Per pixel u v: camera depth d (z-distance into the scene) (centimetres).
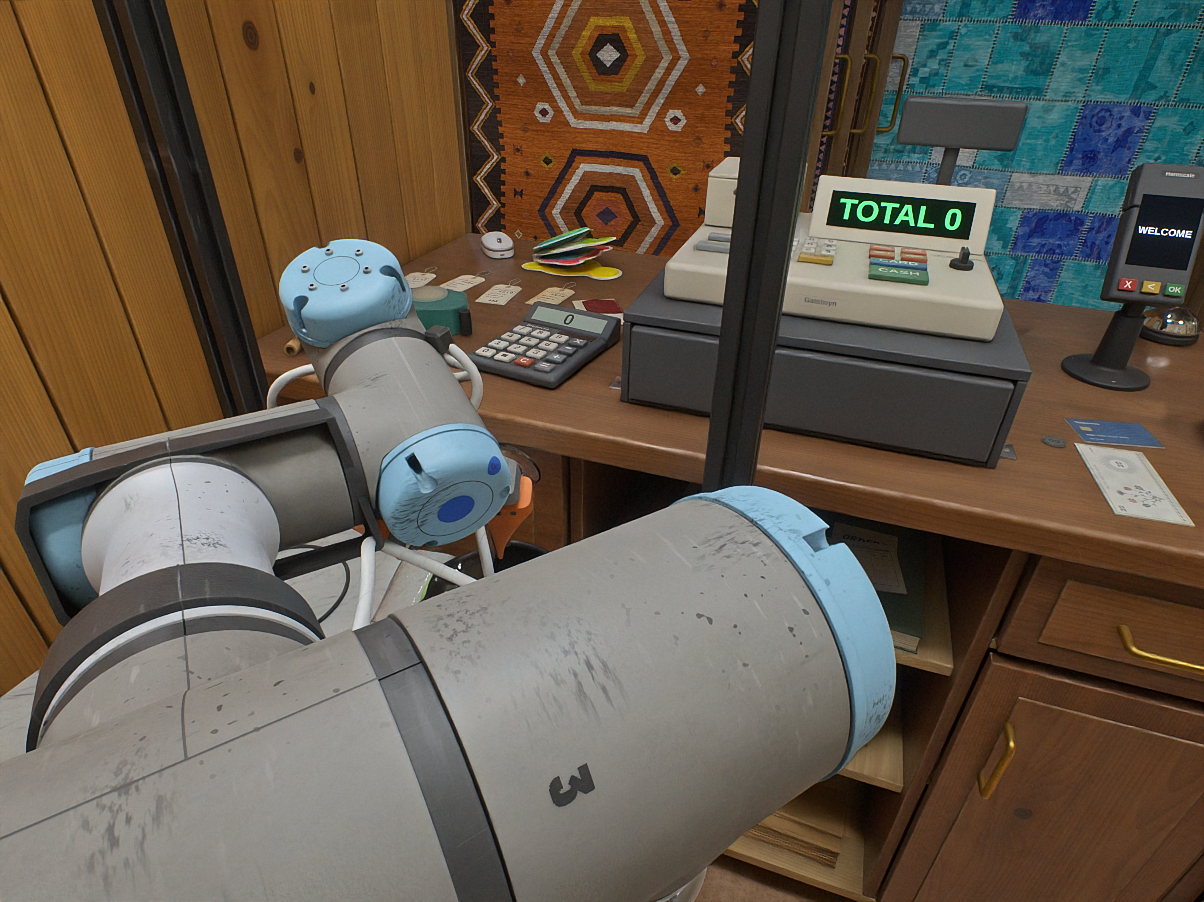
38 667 78.2
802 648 14.2
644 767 12.3
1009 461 75.0
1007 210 242.0
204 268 69.0
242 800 10.3
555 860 11.4
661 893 17.1
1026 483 71.5
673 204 245.3
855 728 14.9
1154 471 73.6
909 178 247.1
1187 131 215.6
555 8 226.6
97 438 79.5
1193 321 101.7
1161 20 205.0
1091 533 65.0
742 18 210.6
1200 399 88.5
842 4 208.0
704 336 76.8
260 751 10.8
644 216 251.0
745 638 13.9
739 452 57.5
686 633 13.5
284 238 100.2
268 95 92.8
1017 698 79.5
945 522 69.2
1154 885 87.0
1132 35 208.8
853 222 88.2
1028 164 233.4
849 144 242.3
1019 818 88.5
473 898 10.8
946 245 85.4
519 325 98.3
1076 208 235.3
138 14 58.1
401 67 117.4
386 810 10.6
